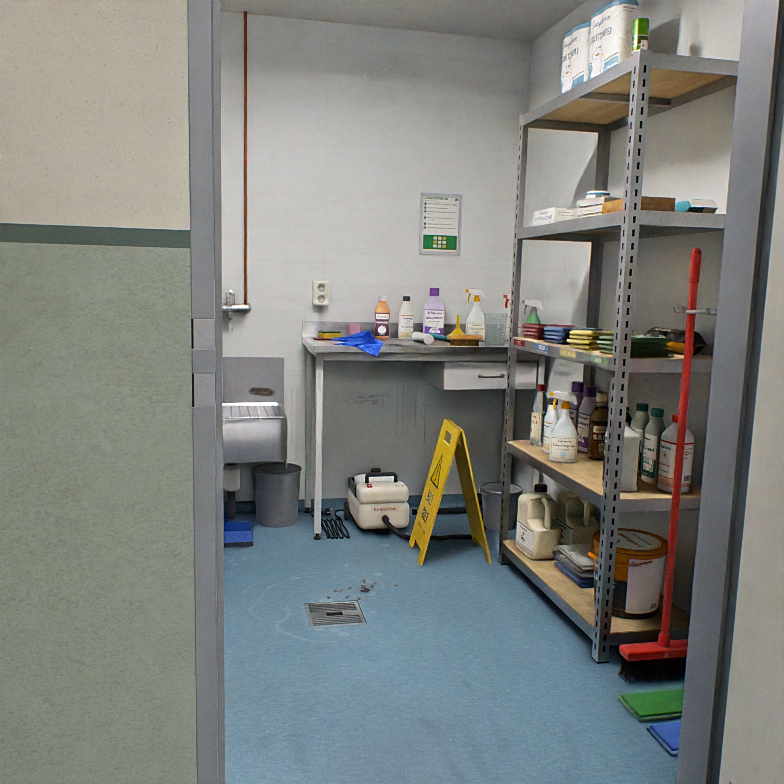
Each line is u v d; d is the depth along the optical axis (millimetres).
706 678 1463
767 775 1246
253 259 3706
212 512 1122
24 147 1002
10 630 1089
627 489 2428
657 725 2048
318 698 2175
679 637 2470
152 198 1045
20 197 1010
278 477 3611
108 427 1077
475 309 3789
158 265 1059
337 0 3341
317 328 3806
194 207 1054
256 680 2264
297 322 3796
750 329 1326
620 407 2300
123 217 1041
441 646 2506
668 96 2613
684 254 2590
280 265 3738
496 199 3920
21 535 1073
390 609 2780
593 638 2439
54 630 1102
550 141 3639
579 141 3344
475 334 3795
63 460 1070
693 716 1505
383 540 3523
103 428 1075
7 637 1090
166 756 1166
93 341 1055
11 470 1058
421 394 3989
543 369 3622
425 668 2360
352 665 2367
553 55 3600
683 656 2318
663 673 2314
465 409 4053
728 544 1382
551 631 2636
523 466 3991
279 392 3797
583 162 3308
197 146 1043
